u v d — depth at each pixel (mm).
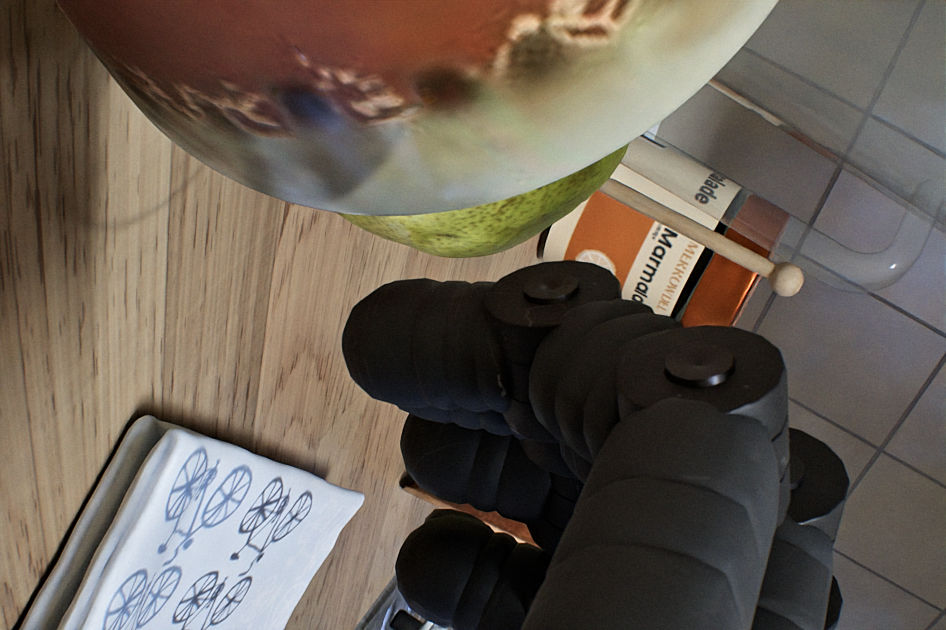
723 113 666
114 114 210
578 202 232
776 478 83
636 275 566
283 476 345
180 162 240
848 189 654
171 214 248
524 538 545
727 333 91
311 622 567
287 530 376
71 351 239
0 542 249
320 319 364
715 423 81
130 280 246
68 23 184
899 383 713
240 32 107
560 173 126
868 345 709
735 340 90
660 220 478
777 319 731
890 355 705
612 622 67
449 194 128
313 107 116
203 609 351
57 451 254
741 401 83
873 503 779
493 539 140
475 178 125
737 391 84
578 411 93
